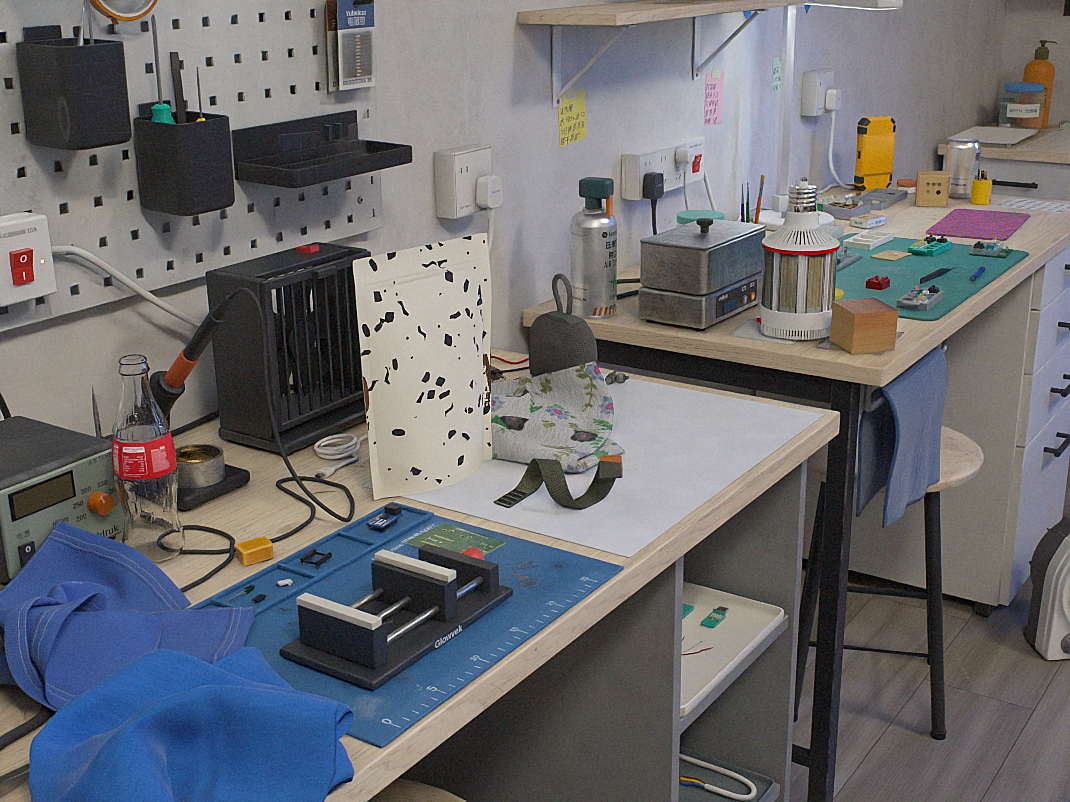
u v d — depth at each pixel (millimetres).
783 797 1623
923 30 3243
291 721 782
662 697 1307
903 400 1806
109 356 1373
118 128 1220
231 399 1379
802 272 1765
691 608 1546
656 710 1316
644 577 1133
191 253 1414
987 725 2238
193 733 783
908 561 2646
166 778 754
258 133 1459
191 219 1406
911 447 1852
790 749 1610
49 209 1260
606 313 1914
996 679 2375
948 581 2610
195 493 1238
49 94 1181
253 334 1333
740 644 1476
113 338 1374
